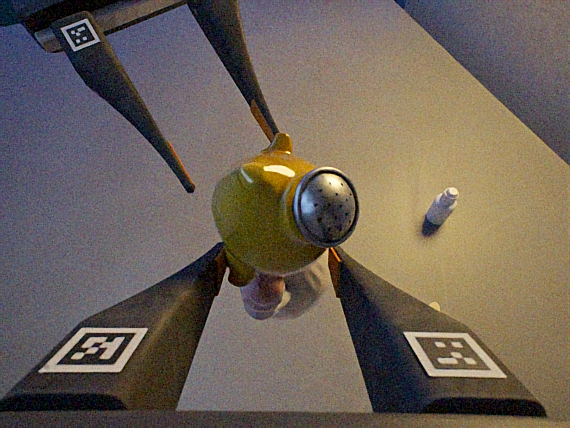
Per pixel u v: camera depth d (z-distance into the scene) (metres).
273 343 0.492
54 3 0.173
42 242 0.578
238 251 0.125
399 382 0.066
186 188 0.179
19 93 0.759
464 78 0.763
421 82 0.759
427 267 0.546
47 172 0.651
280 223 0.111
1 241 0.580
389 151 0.664
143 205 0.611
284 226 0.110
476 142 0.672
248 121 0.709
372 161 0.653
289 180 0.110
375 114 0.714
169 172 0.647
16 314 0.519
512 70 0.795
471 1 0.824
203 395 0.461
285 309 0.229
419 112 0.714
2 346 0.497
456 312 0.510
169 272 0.548
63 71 0.794
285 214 0.107
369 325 0.088
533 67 0.751
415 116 0.709
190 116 0.719
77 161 0.663
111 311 0.080
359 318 0.098
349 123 0.702
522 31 0.745
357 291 0.102
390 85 0.756
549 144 0.782
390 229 0.580
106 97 0.181
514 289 0.526
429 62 0.792
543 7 0.694
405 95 0.740
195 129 0.700
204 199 0.616
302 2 0.921
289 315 0.243
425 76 0.769
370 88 0.753
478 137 0.678
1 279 0.547
